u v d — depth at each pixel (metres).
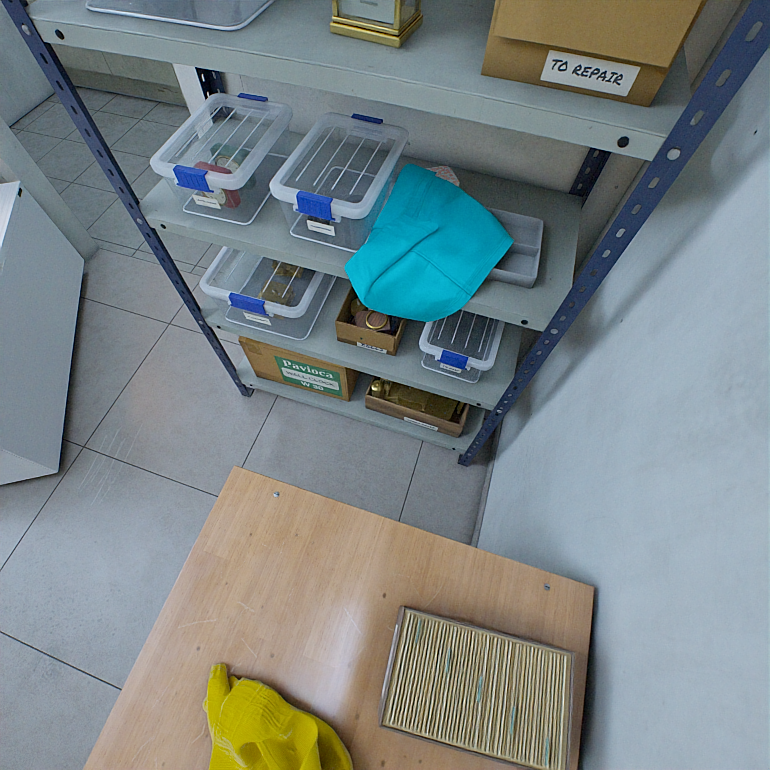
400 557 0.519
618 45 0.405
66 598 1.244
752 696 0.272
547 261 0.798
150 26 0.516
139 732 0.426
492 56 0.453
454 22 0.540
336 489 1.432
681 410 0.457
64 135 2.381
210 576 0.502
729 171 0.493
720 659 0.307
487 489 1.375
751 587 0.301
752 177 0.444
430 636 0.426
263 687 0.430
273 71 0.501
